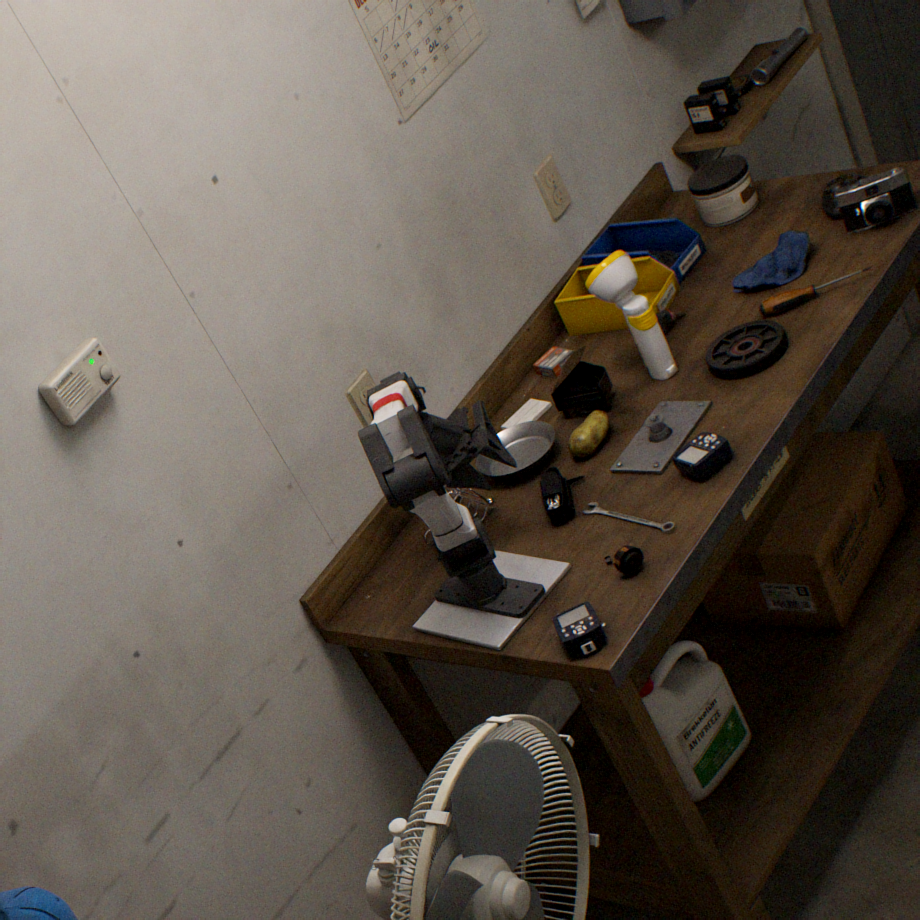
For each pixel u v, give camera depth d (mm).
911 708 3206
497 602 2597
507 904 1972
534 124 3062
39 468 2442
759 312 2843
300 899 2911
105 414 2508
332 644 2885
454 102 2917
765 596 3171
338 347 2807
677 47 3314
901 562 3167
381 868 2034
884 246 2790
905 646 3027
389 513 2904
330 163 2744
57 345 2436
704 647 3282
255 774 2803
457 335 2996
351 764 2953
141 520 2578
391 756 3019
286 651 2815
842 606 3107
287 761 2849
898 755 3139
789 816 2860
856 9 3726
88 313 2465
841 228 2901
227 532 2696
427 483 2339
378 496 2914
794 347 2714
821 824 3116
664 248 3144
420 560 2832
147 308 2535
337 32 2718
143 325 2534
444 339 2975
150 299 2536
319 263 2755
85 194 2435
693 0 3114
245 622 2746
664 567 2476
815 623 3148
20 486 2424
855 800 3115
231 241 2626
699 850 2655
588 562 2582
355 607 2832
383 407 2433
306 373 2766
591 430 2770
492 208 3016
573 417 2909
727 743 2980
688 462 2571
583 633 2403
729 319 2876
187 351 2596
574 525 2673
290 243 2708
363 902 3019
